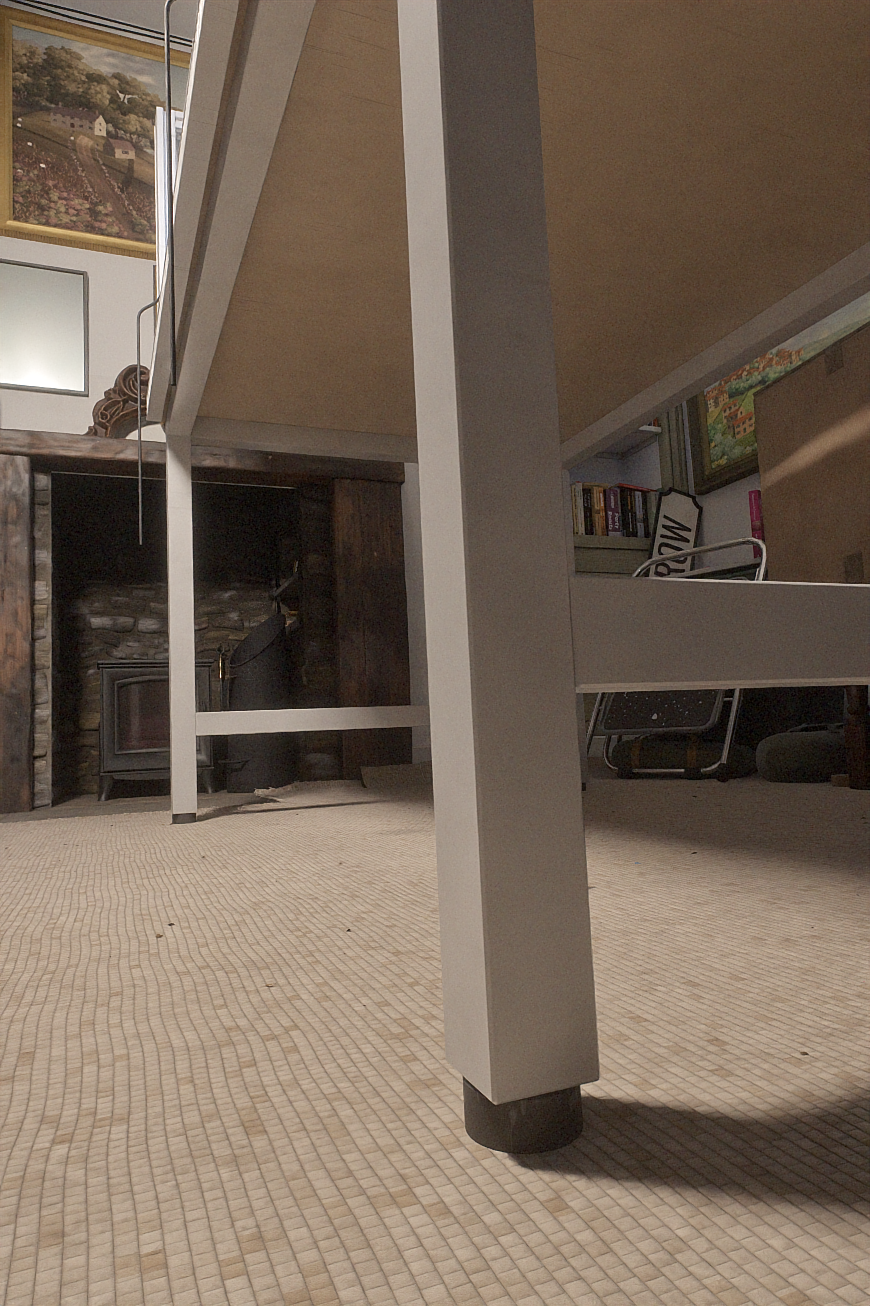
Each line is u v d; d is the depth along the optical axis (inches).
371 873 38.24
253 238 45.89
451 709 13.62
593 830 50.04
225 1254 10.37
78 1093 15.41
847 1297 9.12
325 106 36.58
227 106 36.32
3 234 97.88
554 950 12.89
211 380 63.57
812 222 46.90
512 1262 9.95
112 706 99.44
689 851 40.35
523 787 13.00
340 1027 18.21
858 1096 13.84
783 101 37.60
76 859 48.00
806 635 15.55
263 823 63.56
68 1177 12.42
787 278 52.74
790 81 36.45
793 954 22.18
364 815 66.11
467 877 13.06
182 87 107.48
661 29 33.39
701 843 42.78
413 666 111.34
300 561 107.96
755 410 78.13
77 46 103.06
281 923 28.76
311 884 36.12
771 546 76.24
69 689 114.88
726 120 38.60
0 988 22.51
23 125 99.82
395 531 107.15
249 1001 20.33
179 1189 11.93
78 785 114.23
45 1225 11.20
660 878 33.75
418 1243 10.40
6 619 89.29
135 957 25.10
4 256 98.03
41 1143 13.53
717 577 99.30
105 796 98.54
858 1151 12.11
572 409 72.77
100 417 96.71
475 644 12.96
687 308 55.94
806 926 25.05
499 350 13.71
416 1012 18.95
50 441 92.50
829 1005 18.19
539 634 13.41
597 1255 10.01
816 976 20.24
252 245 46.53
